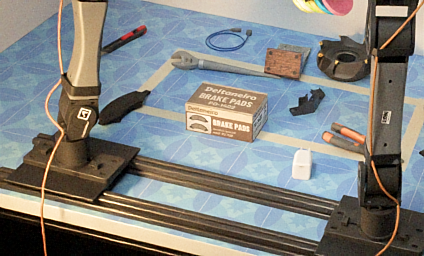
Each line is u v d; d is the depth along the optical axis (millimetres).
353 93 2271
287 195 1842
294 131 2103
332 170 1983
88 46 1742
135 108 2129
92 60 1759
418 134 2133
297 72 2282
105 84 2218
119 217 1795
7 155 1942
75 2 1716
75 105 1785
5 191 1839
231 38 2472
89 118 1802
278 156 2013
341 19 2488
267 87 2264
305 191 1911
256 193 1849
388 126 1650
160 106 2151
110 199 1789
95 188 1806
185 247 1767
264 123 2116
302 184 1931
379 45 1562
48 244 3037
